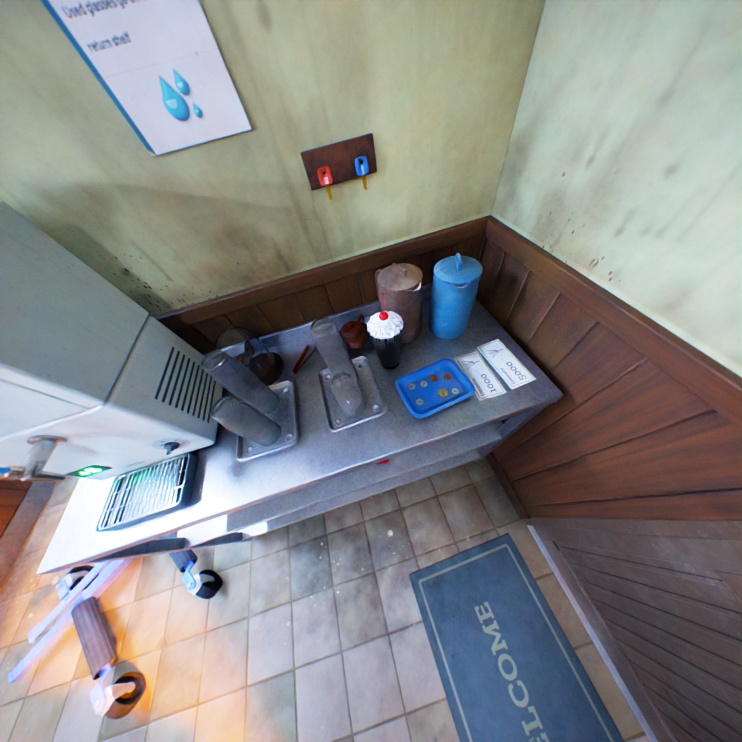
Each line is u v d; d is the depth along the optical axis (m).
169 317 0.603
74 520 0.548
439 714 0.780
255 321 0.706
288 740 0.795
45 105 0.327
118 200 0.422
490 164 0.546
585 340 0.493
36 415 0.357
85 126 0.350
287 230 0.536
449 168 0.529
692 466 0.383
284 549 1.114
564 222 0.459
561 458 0.679
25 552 1.286
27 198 0.390
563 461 0.676
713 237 0.290
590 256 0.433
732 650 0.438
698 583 0.458
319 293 0.692
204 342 0.714
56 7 0.277
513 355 0.624
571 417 0.595
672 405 0.384
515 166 0.524
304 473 0.530
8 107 0.321
